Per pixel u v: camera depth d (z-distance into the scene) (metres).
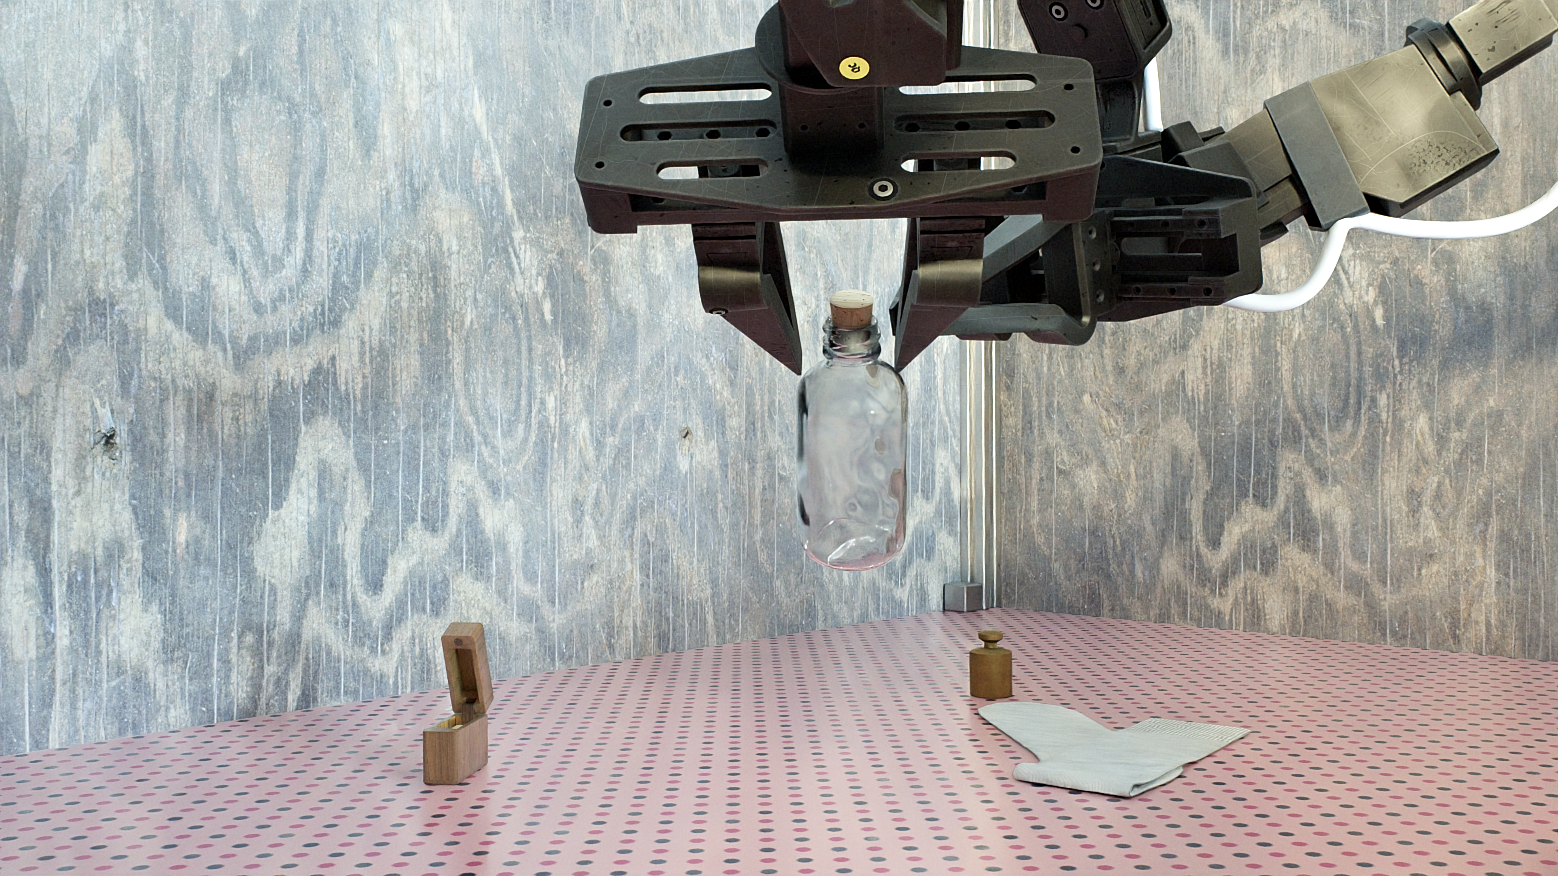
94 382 0.880
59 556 0.866
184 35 0.920
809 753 0.838
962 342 1.499
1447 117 0.607
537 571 1.117
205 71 0.930
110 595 0.887
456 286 1.065
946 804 0.724
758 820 0.696
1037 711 0.946
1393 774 0.781
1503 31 0.599
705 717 0.944
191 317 0.923
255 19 0.954
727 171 0.437
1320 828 0.677
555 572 1.129
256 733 0.902
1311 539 1.278
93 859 0.639
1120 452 1.407
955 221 0.430
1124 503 1.405
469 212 1.073
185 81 0.920
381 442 1.020
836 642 1.267
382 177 1.021
